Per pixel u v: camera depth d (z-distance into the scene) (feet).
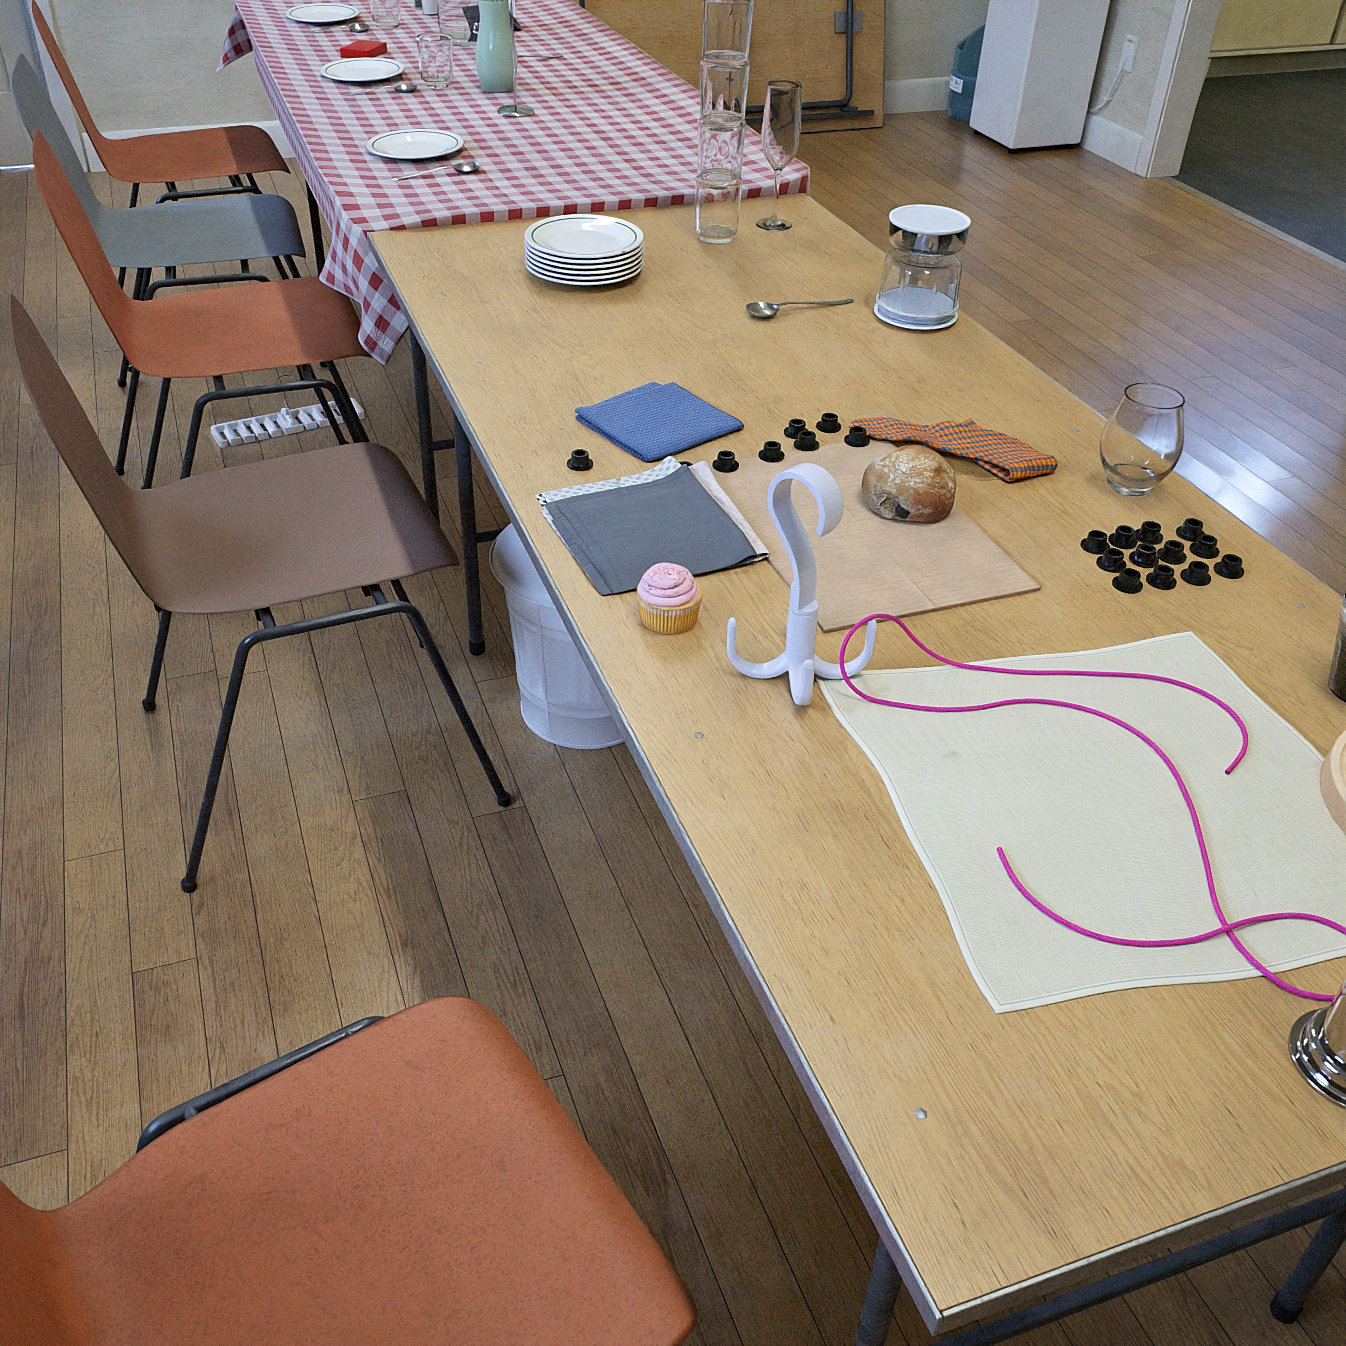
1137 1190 2.644
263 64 10.039
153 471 9.162
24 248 12.829
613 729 7.213
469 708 7.505
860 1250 5.024
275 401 10.433
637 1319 3.329
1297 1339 4.806
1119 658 4.050
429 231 6.807
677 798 3.505
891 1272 3.408
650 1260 3.478
